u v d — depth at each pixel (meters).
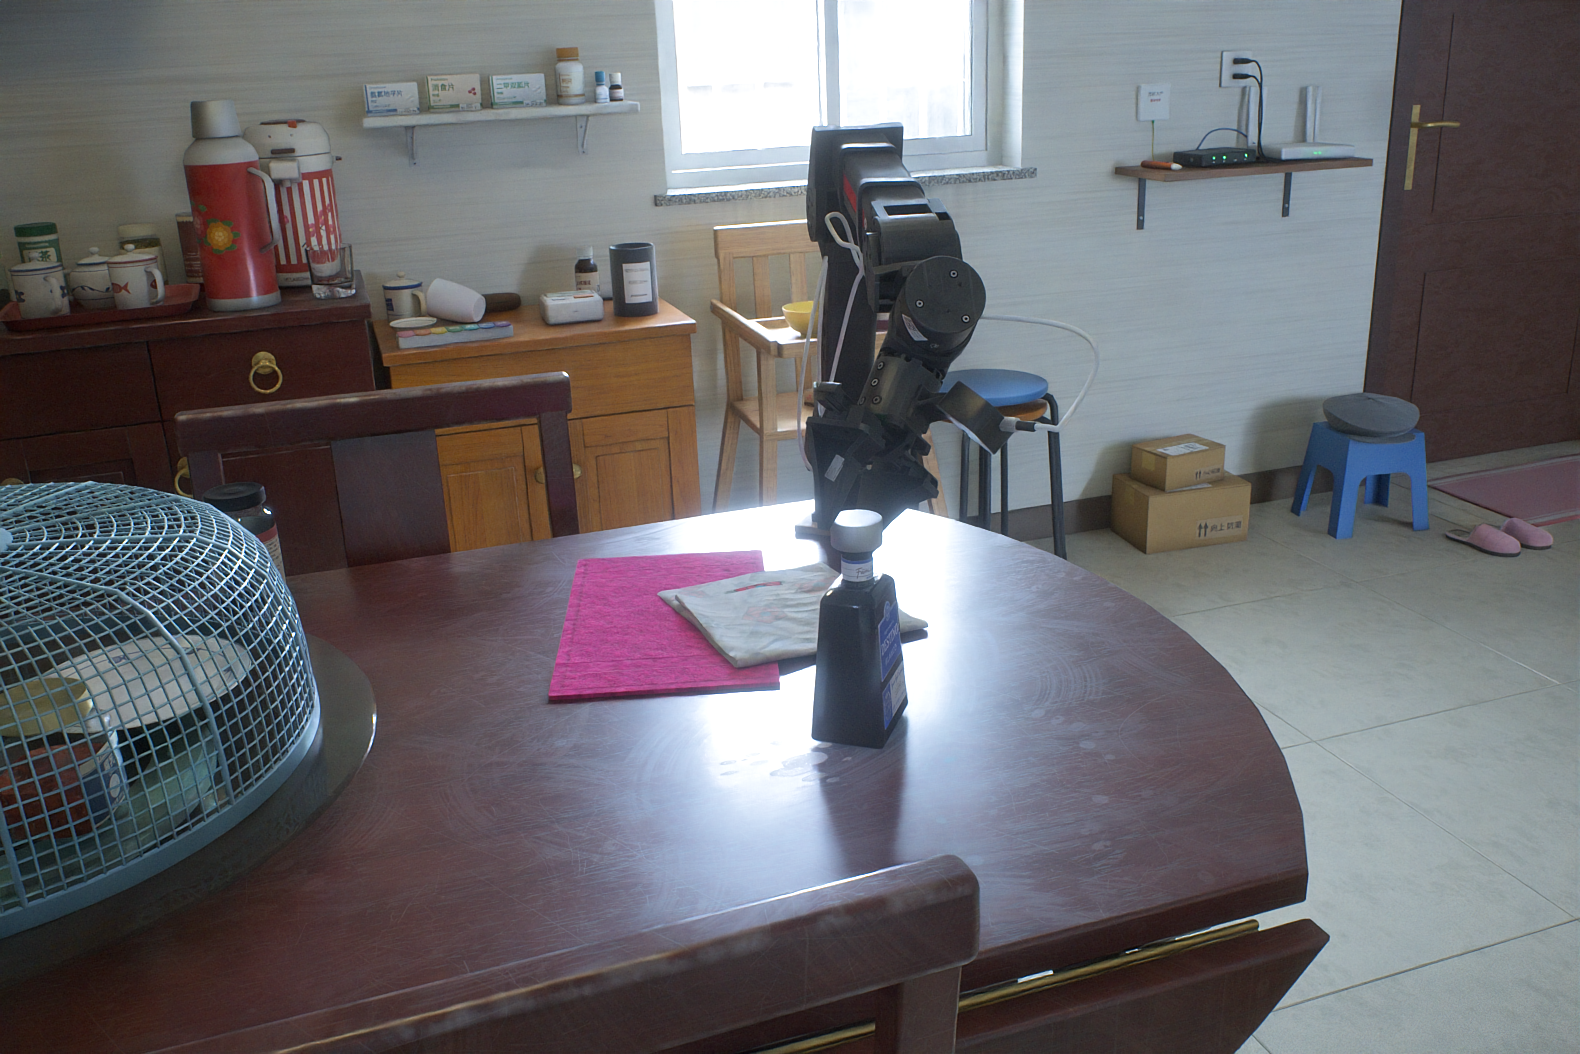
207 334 2.435
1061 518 3.329
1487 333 4.042
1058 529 3.281
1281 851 0.926
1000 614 1.318
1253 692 2.783
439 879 0.934
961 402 1.027
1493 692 2.739
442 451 2.710
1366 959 1.982
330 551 2.643
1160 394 3.653
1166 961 0.873
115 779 0.944
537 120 2.932
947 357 1.069
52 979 0.845
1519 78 3.798
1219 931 0.893
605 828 0.988
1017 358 3.482
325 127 2.803
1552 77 3.833
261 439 1.555
